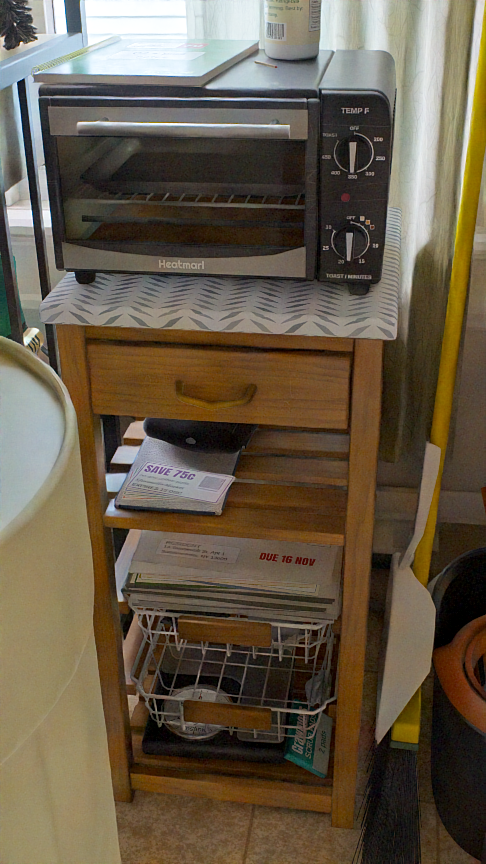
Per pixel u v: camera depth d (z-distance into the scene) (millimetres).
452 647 1218
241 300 967
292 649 1506
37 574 498
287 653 1460
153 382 1008
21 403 607
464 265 1179
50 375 617
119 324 963
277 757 1310
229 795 1307
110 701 1251
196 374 996
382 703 1215
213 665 1440
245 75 936
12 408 602
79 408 1044
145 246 954
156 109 887
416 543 1270
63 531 525
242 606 1162
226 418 1015
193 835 1301
